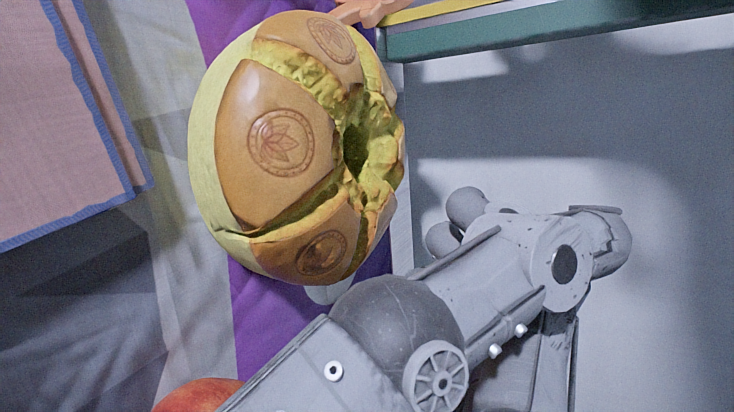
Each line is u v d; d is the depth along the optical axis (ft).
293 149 0.654
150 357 0.669
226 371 0.822
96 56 0.543
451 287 0.322
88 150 0.530
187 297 0.729
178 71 0.689
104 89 0.554
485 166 2.024
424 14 1.301
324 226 0.732
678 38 1.503
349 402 0.244
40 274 0.524
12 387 0.503
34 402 0.525
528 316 0.332
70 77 0.508
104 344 0.601
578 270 0.365
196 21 0.715
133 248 0.634
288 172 0.654
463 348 0.294
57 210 0.502
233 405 0.264
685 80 1.525
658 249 1.723
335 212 0.748
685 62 1.511
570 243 0.359
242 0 0.809
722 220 1.580
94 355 0.589
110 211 0.599
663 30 1.520
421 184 2.245
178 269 0.709
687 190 1.614
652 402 1.906
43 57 0.480
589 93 1.702
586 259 0.370
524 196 1.962
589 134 1.743
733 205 1.550
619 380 1.960
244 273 0.854
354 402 0.245
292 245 0.704
